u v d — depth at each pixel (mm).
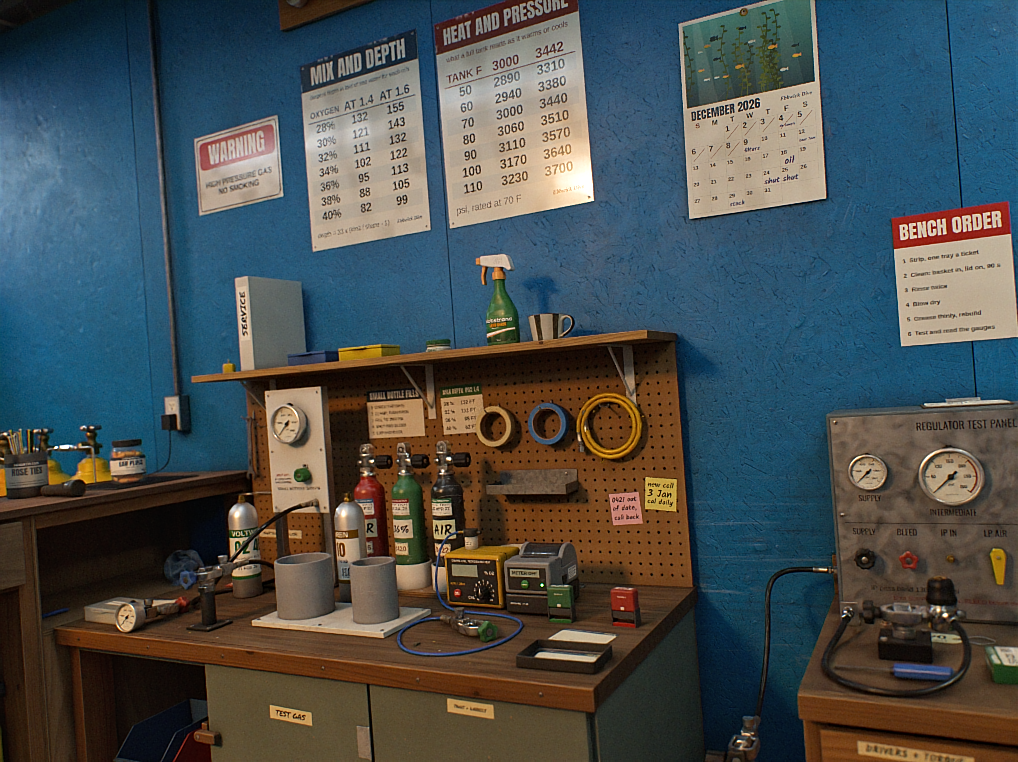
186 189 2657
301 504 2122
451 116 2181
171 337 2672
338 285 2378
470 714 1432
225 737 1715
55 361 2997
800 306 1786
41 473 2171
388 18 2270
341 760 1571
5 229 3116
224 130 2571
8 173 3097
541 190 2064
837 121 1741
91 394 2908
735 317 1851
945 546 1505
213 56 2584
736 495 1862
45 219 3001
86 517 2047
